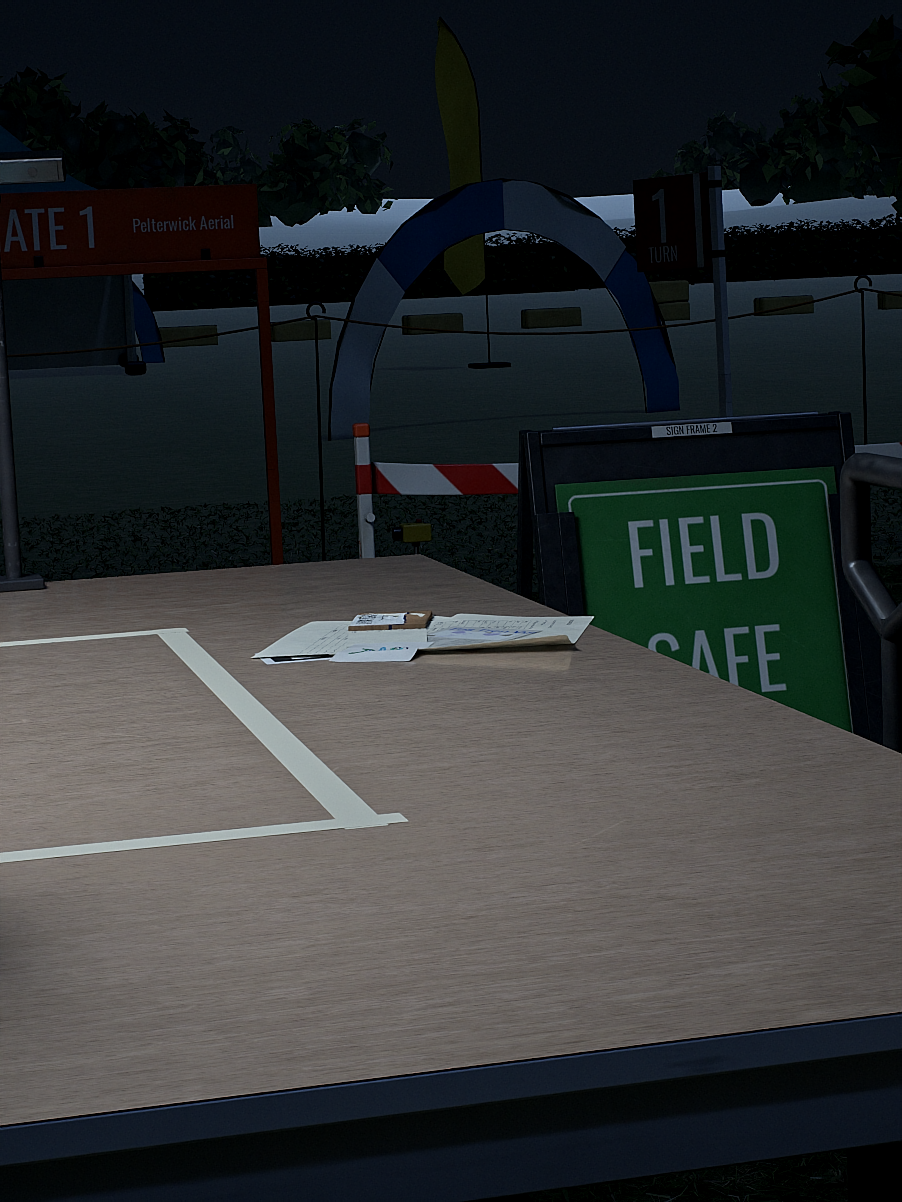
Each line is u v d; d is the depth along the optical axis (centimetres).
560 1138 107.9
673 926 125.9
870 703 361.7
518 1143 107.5
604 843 144.5
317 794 161.6
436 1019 112.2
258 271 688.2
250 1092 103.3
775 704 186.4
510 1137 107.3
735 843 143.1
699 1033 108.4
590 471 358.9
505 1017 112.0
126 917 132.7
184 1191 104.0
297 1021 112.9
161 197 681.3
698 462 362.4
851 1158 222.9
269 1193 104.9
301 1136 105.0
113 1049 110.0
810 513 364.4
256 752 176.9
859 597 193.4
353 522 1132.3
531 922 128.0
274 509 697.0
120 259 680.8
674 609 358.5
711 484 361.9
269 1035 111.0
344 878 139.0
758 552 362.1
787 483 364.3
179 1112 102.5
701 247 807.8
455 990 116.6
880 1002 111.7
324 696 199.0
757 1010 111.4
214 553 1032.7
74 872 143.4
